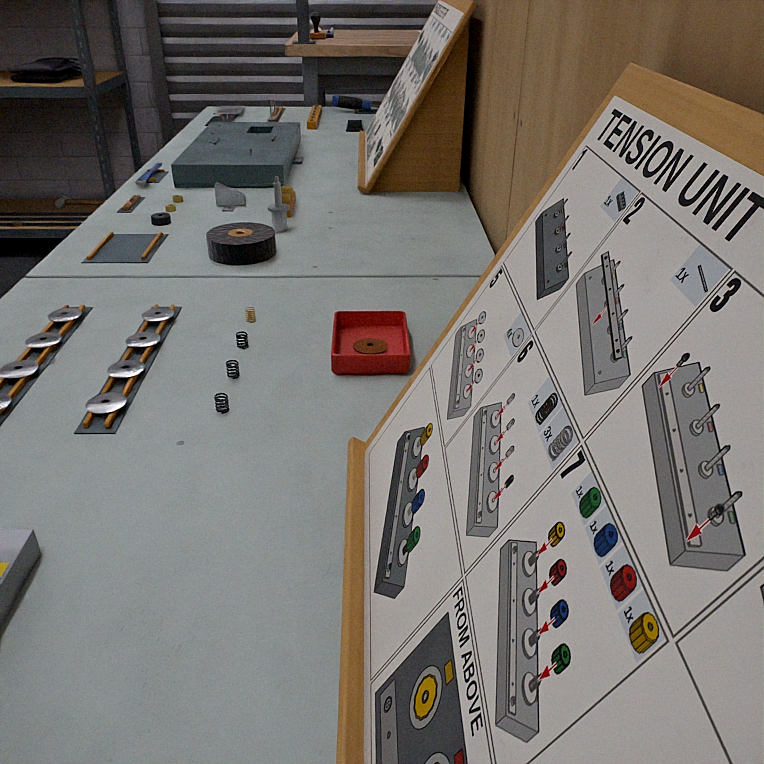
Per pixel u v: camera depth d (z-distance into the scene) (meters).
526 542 0.300
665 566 0.225
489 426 0.380
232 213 1.114
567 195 0.423
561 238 0.404
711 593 0.204
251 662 0.403
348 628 0.403
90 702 0.381
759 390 0.222
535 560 0.288
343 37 2.034
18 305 0.816
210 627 0.424
